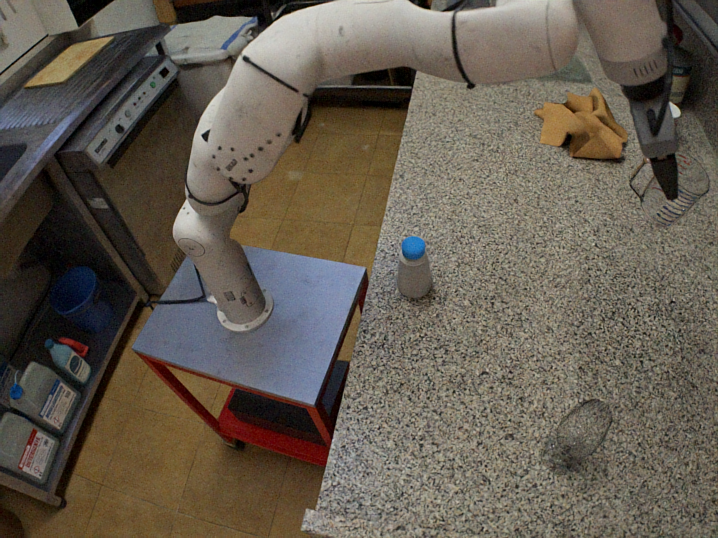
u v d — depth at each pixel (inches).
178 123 71.63
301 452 51.68
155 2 83.61
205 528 54.50
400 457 26.03
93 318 66.79
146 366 70.42
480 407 27.34
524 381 27.99
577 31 13.49
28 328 71.46
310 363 36.54
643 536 21.04
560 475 24.13
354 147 97.96
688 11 28.27
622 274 31.90
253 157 20.20
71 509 56.25
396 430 27.06
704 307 29.24
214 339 38.73
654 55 14.28
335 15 17.32
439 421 27.11
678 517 21.23
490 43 14.17
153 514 55.84
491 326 30.64
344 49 17.72
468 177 39.56
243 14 109.29
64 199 60.45
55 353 57.78
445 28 14.47
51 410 56.37
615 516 22.08
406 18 15.50
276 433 53.34
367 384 29.08
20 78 64.51
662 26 14.10
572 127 38.68
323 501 24.86
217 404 65.52
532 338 29.73
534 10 13.04
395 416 27.61
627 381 26.95
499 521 23.08
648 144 16.36
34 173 48.50
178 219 30.41
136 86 60.14
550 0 13.08
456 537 20.37
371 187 89.78
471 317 31.23
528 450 25.33
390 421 27.45
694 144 40.27
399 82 98.53
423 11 14.92
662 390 26.15
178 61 76.11
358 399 28.52
